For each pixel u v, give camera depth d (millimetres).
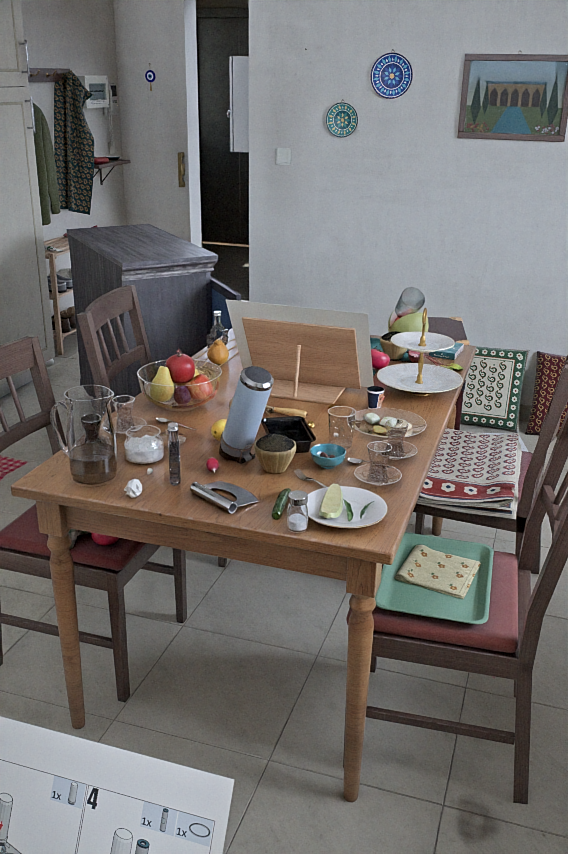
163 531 1919
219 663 2518
